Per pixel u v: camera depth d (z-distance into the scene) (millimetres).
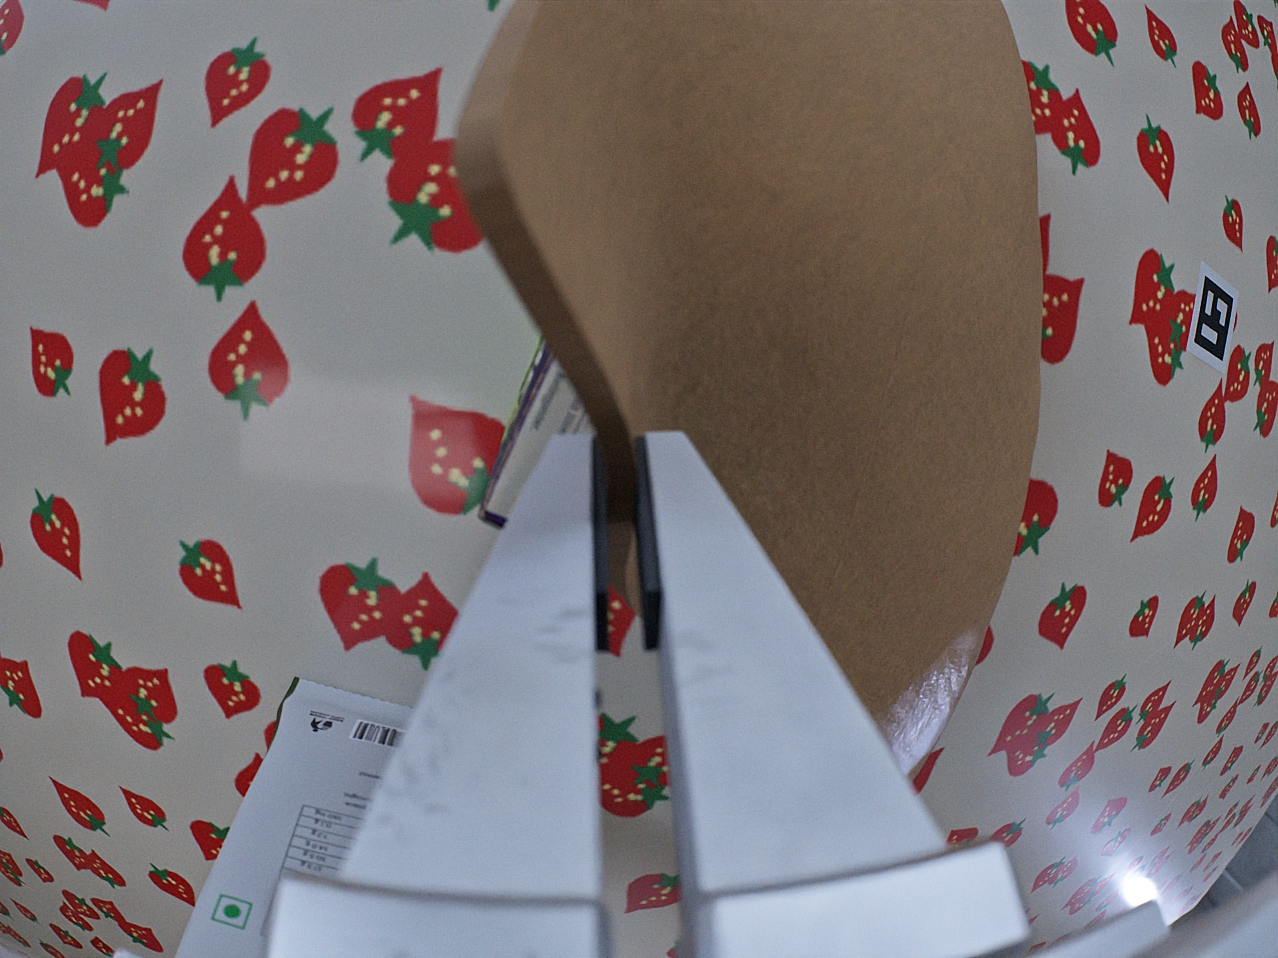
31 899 237
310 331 175
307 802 139
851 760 53
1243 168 197
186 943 84
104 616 190
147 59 137
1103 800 315
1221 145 193
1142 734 299
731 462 129
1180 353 220
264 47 145
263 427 181
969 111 127
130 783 213
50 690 195
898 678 168
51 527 176
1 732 197
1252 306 221
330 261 170
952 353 138
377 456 189
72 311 157
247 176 158
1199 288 212
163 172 151
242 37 143
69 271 153
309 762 154
